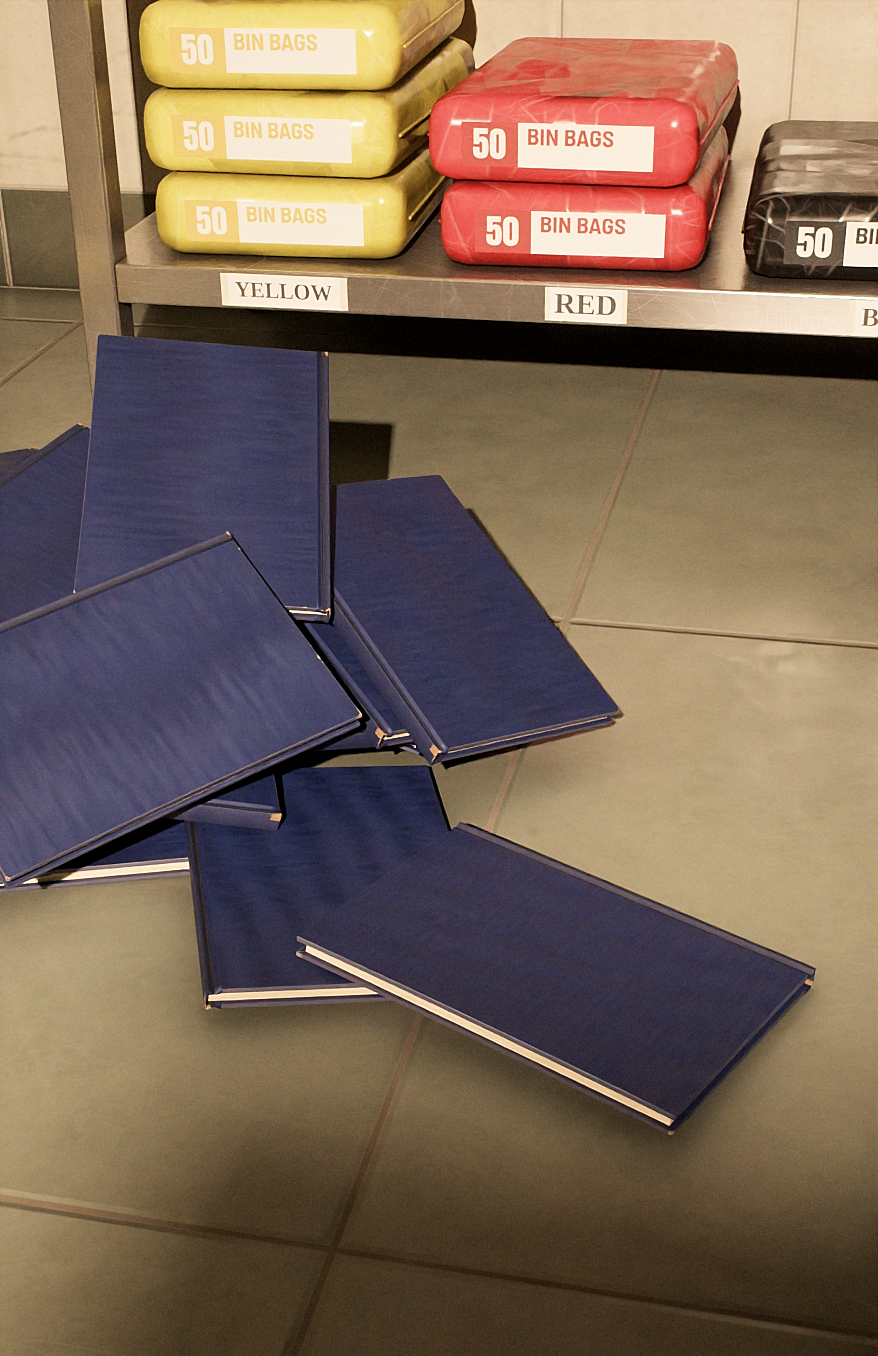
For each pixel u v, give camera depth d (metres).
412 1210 0.713
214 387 1.033
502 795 0.980
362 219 1.326
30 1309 0.674
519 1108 0.763
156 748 0.879
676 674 1.095
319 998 0.815
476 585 1.028
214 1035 0.810
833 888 0.897
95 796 0.859
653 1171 0.729
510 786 0.988
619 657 1.116
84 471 1.027
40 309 1.785
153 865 0.918
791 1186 0.720
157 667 0.904
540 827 0.952
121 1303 0.675
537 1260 0.689
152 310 1.773
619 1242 0.696
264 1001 0.810
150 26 1.293
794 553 1.244
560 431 1.459
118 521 0.967
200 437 1.009
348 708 0.907
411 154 1.400
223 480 0.993
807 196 1.258
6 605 0.944
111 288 1.373
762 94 1.601
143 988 0.840
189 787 0.869
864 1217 0.705
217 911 0.854
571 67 1.364
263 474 1.000
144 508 0.974
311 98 1.299
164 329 1.719
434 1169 0.733
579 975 0.809
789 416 1.477
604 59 1.390
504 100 1.273
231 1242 0.701
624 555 1.247
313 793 0.953
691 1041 0.772
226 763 0.879
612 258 1.300
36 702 0.883
